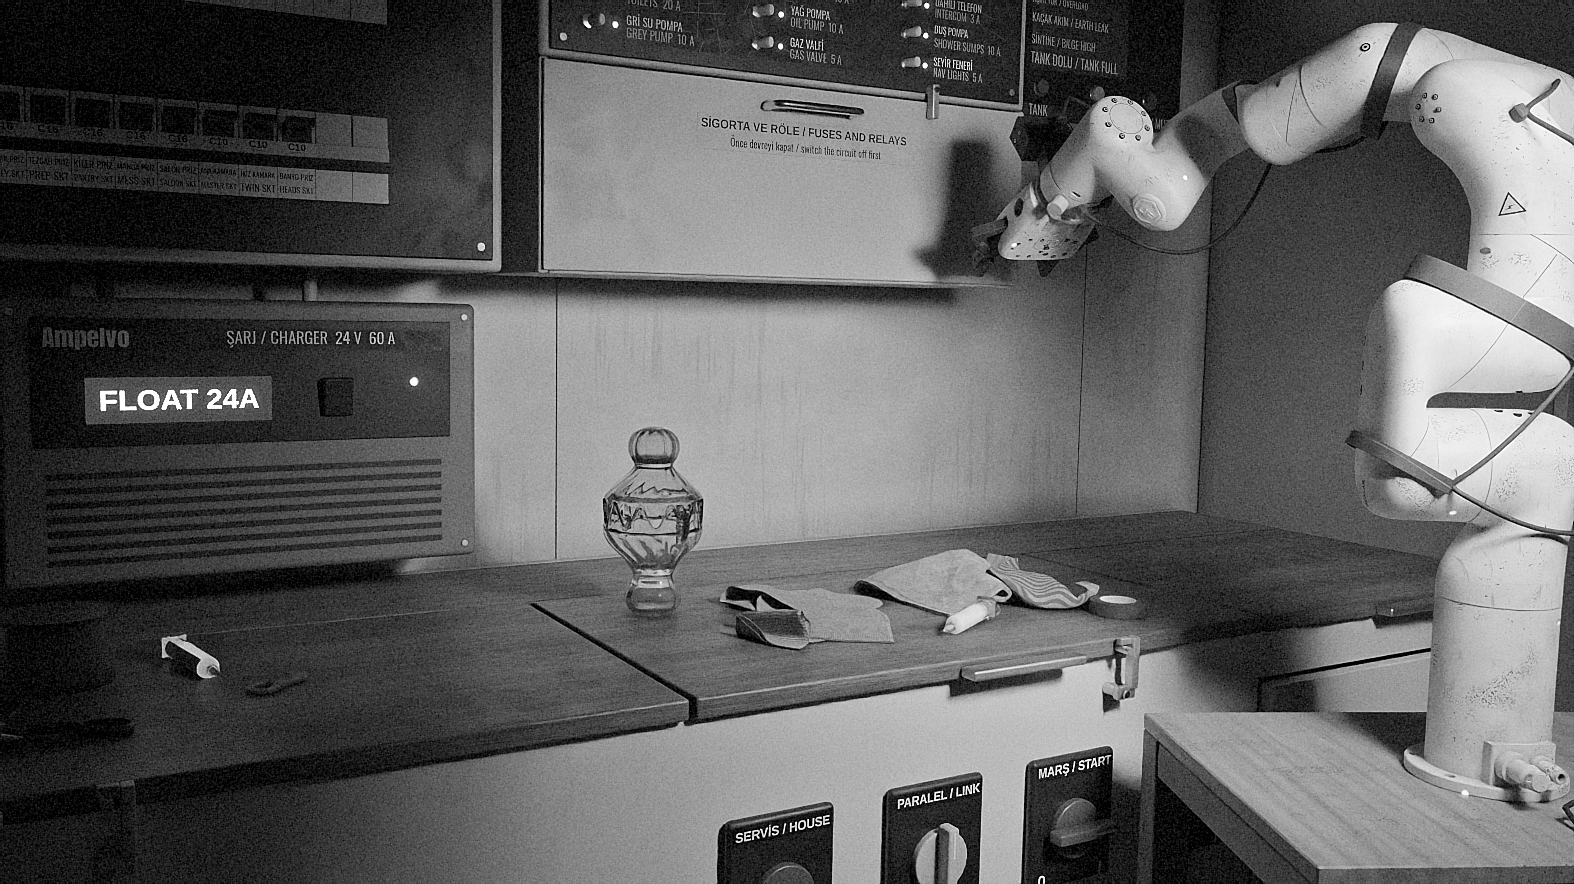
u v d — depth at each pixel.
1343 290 2.032
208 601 1.439
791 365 1.869
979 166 1.752
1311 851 0.974
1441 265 1.074
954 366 2.012
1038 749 1.333
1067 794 1.342
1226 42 2.211
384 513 1.438
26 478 1.266
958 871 1.269
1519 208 1.055
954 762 1.280
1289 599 1.556
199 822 0.941
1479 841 0.998
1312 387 2.085
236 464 1.359
